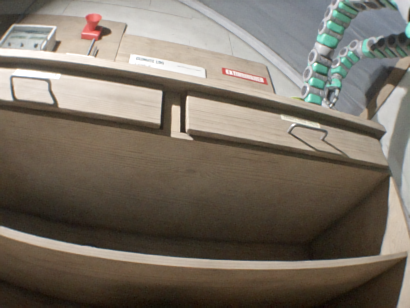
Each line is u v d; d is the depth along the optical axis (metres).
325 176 0.883
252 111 0.837
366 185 0.945
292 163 0.824
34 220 0.995
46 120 0.654
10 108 0.624
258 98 0.850
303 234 1.197
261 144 0.783
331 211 1.062
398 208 0.834
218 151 0.770
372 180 0.925
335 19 1.140
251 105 0.852
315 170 0.856
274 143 0.786
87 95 0.697
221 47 2.125
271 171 0.846
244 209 0.999
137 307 0.870
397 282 0.741
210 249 1.154
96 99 0.698
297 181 0.893
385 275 0.808
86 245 0.925
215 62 1.946
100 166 0.793
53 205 0.942
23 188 0.863
